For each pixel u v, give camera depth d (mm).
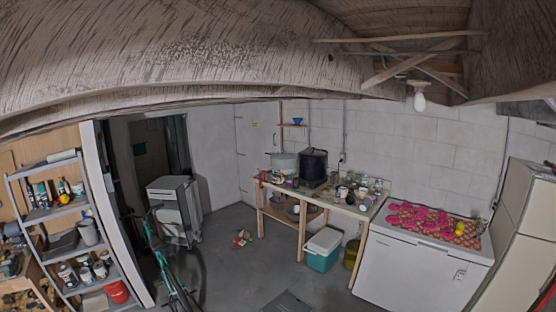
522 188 514
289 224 2122
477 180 1054
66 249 986
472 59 302
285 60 386
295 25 389
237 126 3266
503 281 494
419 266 1051
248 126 3057
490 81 192
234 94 846
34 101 127
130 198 2380
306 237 2564
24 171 722
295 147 2553
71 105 430
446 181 1292
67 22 129
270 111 2647
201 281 1871
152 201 2254
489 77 195
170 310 1464
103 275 1205
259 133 2906
